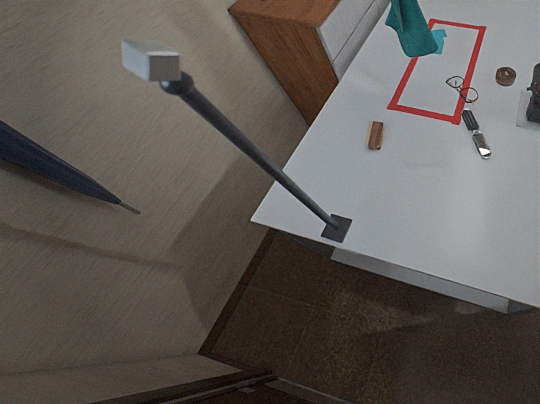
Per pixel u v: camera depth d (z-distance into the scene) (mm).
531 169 851
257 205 1309
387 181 833
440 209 784
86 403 626
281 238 1461
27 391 608
